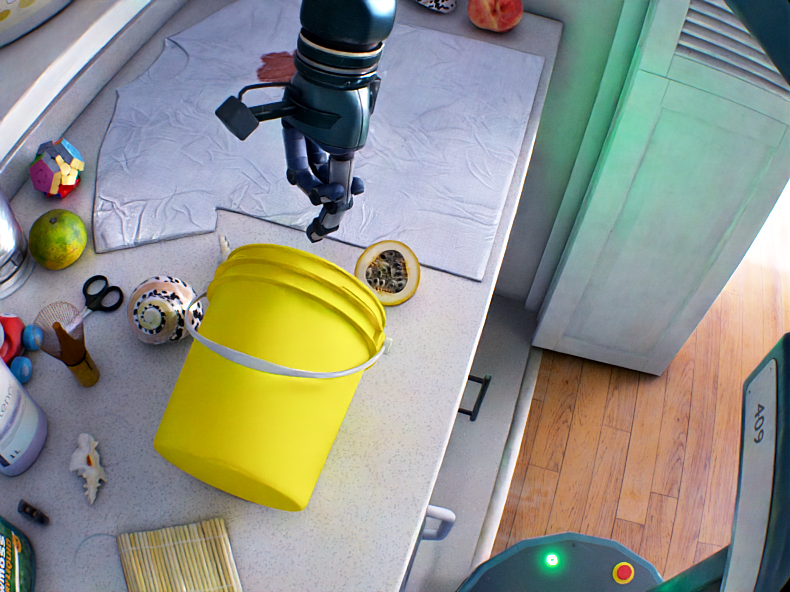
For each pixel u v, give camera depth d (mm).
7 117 275
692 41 969
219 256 816
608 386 1739
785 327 1872
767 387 399
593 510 1539
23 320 748
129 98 983
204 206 857
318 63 436
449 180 900
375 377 733
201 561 596
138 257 810
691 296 1459
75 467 626
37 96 294
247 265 610
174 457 573
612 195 1292
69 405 690
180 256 814
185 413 544
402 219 856
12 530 543
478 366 1760
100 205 853
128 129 939
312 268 600
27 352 723
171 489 646
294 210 858
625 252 1410
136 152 911
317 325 584
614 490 1570
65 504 623
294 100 460
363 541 628
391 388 726
